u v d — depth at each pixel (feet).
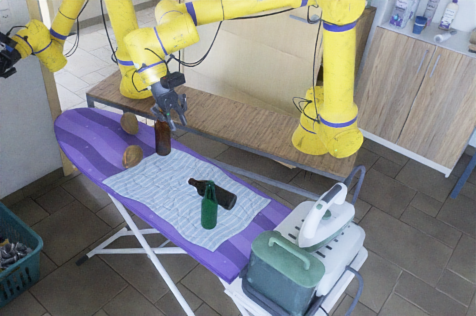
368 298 7.118
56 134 5.705
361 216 8.589
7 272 6.010
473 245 8.225
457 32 9.197
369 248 7.959
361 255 4.550
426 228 8.475
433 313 6.996
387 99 9.747
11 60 5.985
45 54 6.321
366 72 9.770
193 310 6.693
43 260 7.180
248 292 3.960
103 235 7.700
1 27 6.426
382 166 9.902
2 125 7.182
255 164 9.591
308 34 7.670
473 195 9.363
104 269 7.140
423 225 8.533
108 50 13.337
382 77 9.581
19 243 6.558
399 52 9.083
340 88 5.406
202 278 7.160
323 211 3.740
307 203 4.476
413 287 7.361
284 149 6.826
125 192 4.937
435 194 9.288
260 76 8.793
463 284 7.495
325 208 3.749
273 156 6.791
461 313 7.039
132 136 5.775
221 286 7.070
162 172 5.256
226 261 4.307
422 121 9.461
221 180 5.228
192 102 7.690
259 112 7.610
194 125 7.142
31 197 8.275
